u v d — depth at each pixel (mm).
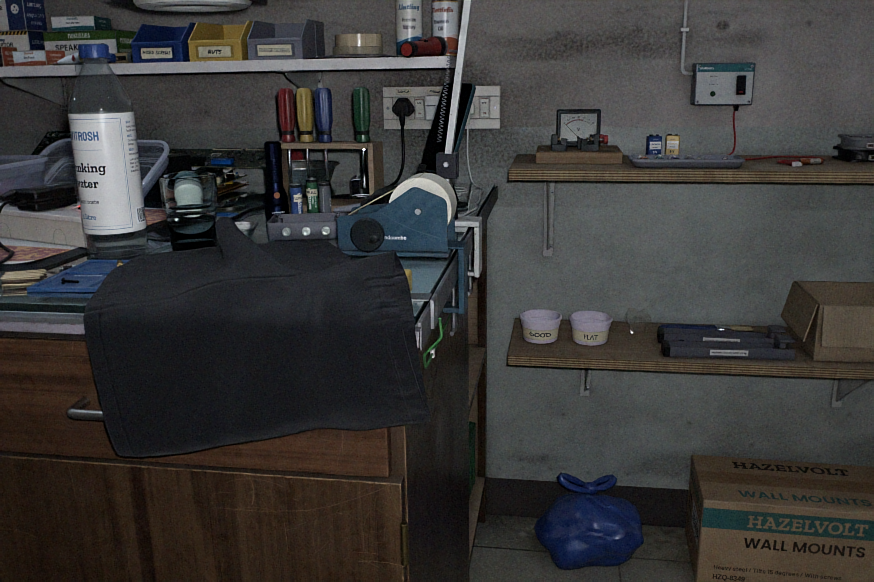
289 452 820
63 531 893
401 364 750
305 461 820
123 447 792
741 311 1657
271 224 1112
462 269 1017
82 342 824
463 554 1397
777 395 1693
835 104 1520
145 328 788
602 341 1556
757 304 1648
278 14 1642
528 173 1390
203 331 780
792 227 1595
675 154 1515
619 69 1566
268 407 770
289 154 1376
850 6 1471
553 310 1721
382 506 818
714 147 1577
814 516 1517
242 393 772
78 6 1704
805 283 1581
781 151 1559
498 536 1791
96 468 862
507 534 1799
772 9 1493
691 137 1579
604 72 1572
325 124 1338
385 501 816
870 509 1506
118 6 1690
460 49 1142
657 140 1502
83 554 897
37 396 851
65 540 896
